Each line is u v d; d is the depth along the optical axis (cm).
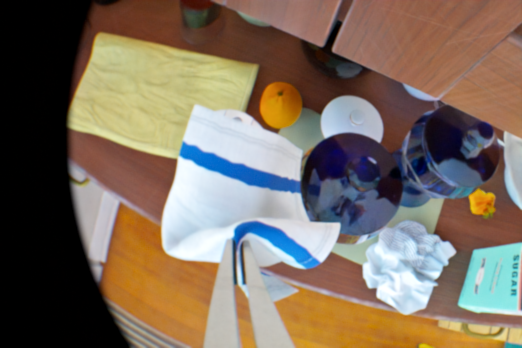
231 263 10.9
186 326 77.8
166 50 35.4
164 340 69.2
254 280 10.3
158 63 34.1
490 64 13.7
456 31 12.4
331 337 105.1
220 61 39.6
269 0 12.0
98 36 27.1
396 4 11.7
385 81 52.9
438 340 124.3
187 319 79.2
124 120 29.3
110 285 63.9
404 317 121.8
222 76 38.8
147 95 32.3
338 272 39.6
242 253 12.2
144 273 75.6
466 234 50.6
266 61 43.9
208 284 89.3
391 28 12.8
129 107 30.2
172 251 15.0
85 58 26.4
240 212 17.7
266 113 38.4
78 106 24.5
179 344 72.3
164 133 32.6
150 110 32.1
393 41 13.4
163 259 82.4
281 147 20.6
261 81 42.7
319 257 16.5
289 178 23.5
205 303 85.8
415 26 12.5
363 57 14.6
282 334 7.8
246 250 12.5
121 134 28.6
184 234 17.1
